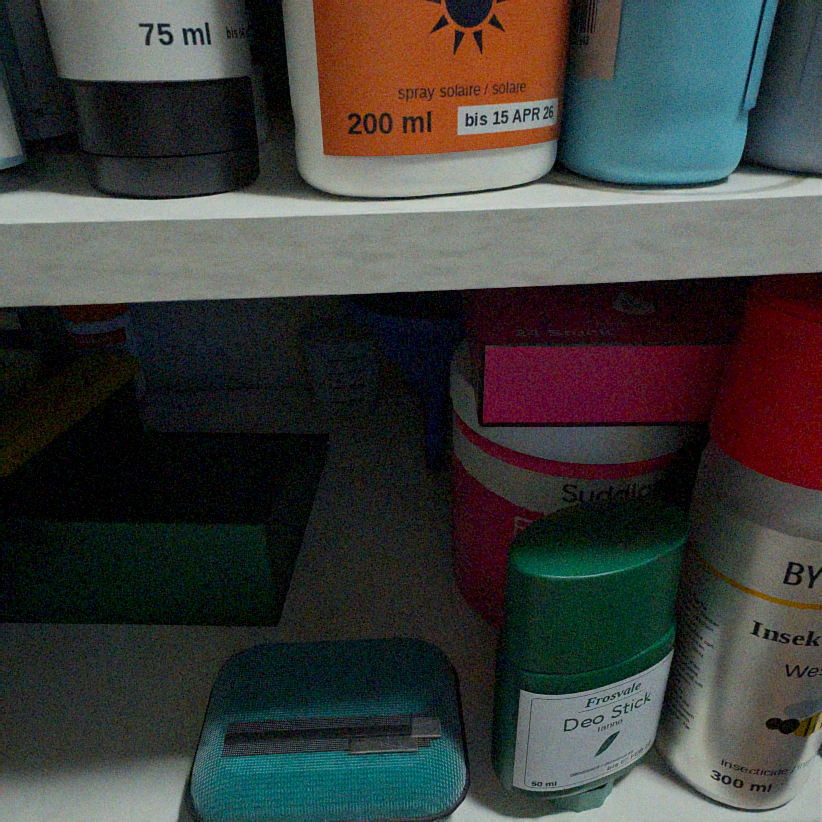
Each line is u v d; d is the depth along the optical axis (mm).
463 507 336
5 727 306
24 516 376
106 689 322
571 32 165
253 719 268
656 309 280
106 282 149
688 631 254
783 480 207
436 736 259
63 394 420
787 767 257
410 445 502
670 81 149
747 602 229
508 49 147
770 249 159
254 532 324
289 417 540
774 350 200
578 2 160
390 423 530
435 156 151
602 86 157
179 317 552
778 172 174
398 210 149
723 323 267
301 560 396
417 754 255
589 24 156
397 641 300
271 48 278
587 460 281
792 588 220
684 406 264
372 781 249
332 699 275
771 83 168
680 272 160
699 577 243
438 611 360
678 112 151
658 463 291
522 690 234
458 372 312
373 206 151
